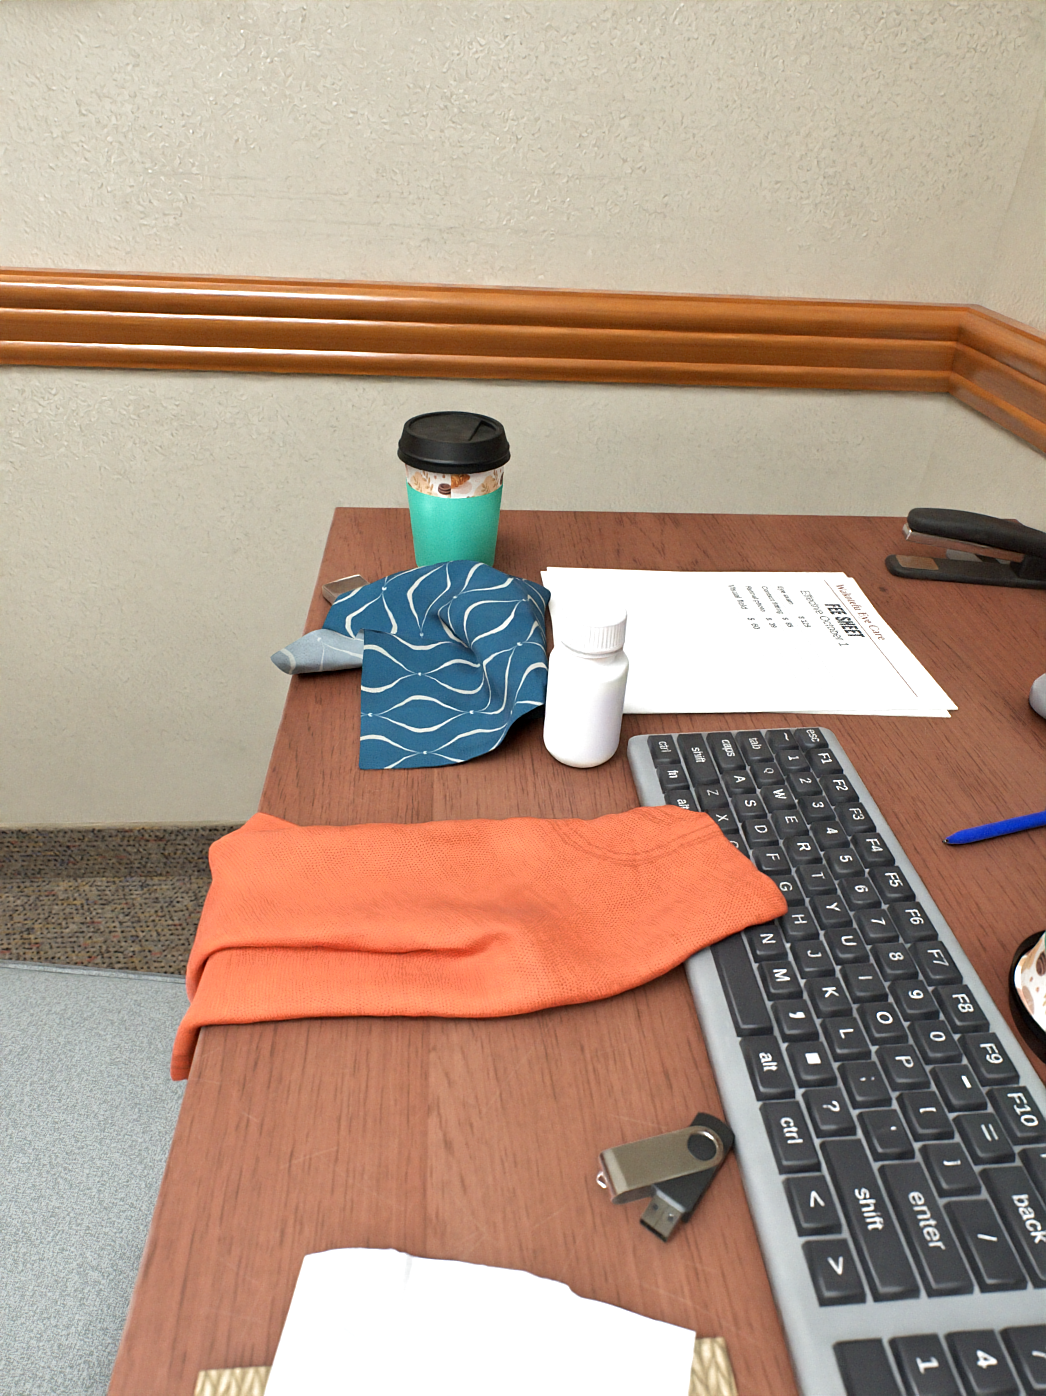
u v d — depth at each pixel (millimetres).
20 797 1363
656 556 833
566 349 1028
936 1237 321
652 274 1006
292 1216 337
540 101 906
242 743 1335
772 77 909
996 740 615
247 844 476
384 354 1021
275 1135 362
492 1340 300
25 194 920
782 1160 344
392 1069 389
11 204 924
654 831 495
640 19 874
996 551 805
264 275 979
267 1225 334
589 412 1090
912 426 1129
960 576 813
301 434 1080
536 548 834
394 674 631
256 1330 306
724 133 934
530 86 899
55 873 1440
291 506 1131
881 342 1041
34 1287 556
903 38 898
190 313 972
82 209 931
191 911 1406
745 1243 337
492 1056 396
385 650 640
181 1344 301
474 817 525
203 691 1278
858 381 1082
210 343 1000
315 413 1067
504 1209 343
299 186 933
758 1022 394
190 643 1232
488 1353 297
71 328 975
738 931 431
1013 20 896
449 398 1068
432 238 970
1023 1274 311
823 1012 400
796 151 948
